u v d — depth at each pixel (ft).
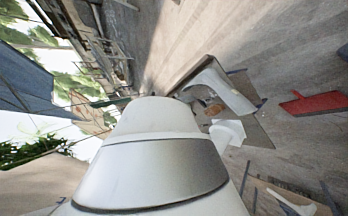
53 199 2.646
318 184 2.625
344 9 1.267
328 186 2.481
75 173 4.026
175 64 4.156
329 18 1.365
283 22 1.654
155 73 5.853
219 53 2.652
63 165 4.336
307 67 1.724
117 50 6.660
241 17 1.982
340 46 1.414
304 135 2.274
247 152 3.882
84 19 7.336
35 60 39.016
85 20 6.875
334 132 1.908
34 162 3.952
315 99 1.847
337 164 2.130
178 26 3.100
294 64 1.812
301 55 1.702
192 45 3.105
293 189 3.229
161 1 3.060
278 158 3.058
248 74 2.426
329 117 1.851
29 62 9.175
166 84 5.614
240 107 0.807
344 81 1.540
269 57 1.999
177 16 2.945
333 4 1.298
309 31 1.526
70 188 3.175
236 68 2.548
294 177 3.014
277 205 4.294
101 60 5.947
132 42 5.845
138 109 0.182
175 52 3.787
